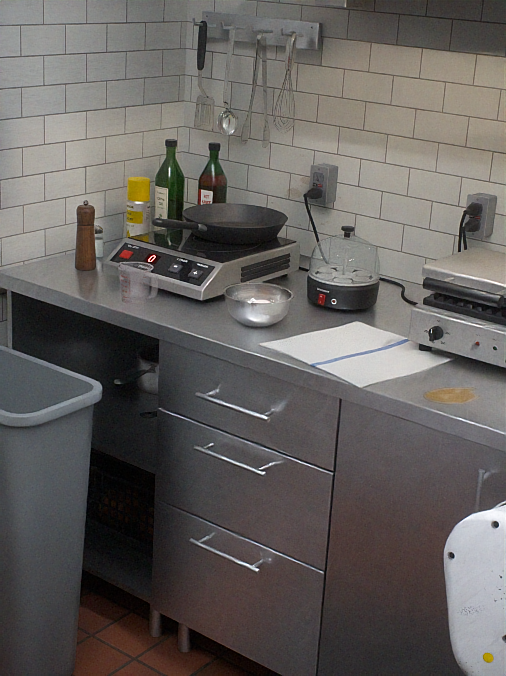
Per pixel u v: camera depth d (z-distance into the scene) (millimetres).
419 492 2243
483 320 2348
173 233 2953
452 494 2196
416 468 2234
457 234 2869
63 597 2642
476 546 1011
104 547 3071
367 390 2239
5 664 2646
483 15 2693
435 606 2284
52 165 2968
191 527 2670
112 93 3079
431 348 2460
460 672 2284
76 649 2875
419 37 2809
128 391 3199
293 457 2432
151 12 3122
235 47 3162
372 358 2402
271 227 2880
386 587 2350
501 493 2128
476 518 1014
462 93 2772
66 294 2723
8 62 2771
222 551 2625
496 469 2123
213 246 2850
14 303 2929
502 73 2697
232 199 3294
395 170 2937
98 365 3248
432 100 2826
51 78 2893
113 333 3265
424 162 2880
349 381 2262
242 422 2492
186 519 2675
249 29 3096
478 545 1010
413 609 2320
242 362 2425
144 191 3063
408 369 2347
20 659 2617
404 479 2258
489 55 2707
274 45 3080
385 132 2929
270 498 2493
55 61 2890
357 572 2389
